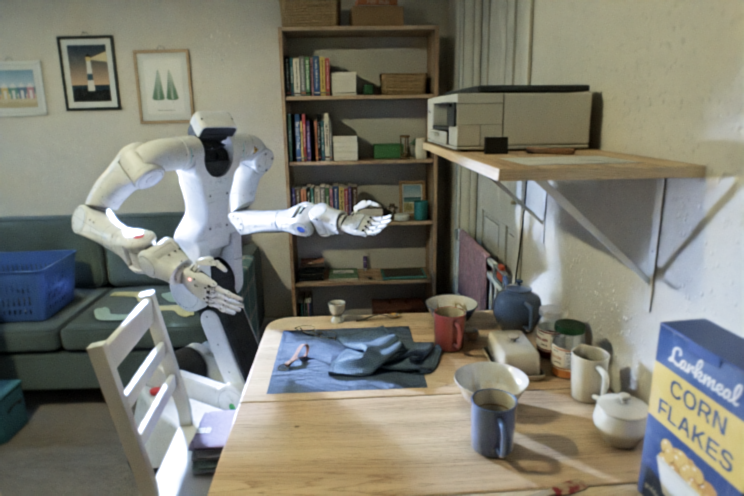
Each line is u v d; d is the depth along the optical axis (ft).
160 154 4.933
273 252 10.493
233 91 9.723
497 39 7.583
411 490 2.811
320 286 10.617
